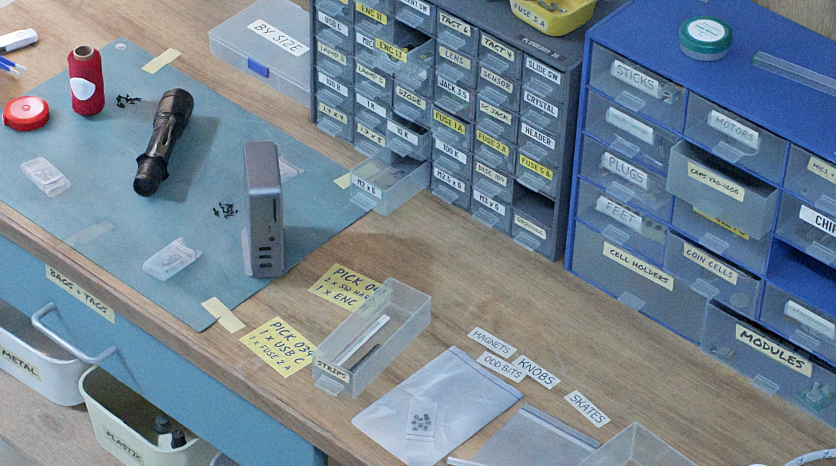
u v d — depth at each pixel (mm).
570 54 2167
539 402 2162
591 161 2231
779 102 2026
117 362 2360
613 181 2213
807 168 1998
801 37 2104
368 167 2430
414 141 2356
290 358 2200
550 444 2119
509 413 2150
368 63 2364
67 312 2380
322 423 2134
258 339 2220
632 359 2211
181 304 2254
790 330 2137
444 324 2243
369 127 2468
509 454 2108
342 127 2479
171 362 2278
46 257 2327
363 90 2396
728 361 2208
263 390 2167
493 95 2259
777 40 2099
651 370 2200
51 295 2386
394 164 2431
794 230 2075
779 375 2195
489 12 2217
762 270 2117
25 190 2384
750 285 2185
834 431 2142
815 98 2032
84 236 2330
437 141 2349
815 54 2084
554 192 2273
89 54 2433
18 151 2434
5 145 2442
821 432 2141
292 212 2367
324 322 2241
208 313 2244
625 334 2239
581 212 2263
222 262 2304
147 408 2714
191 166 2422
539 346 2222
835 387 2184
